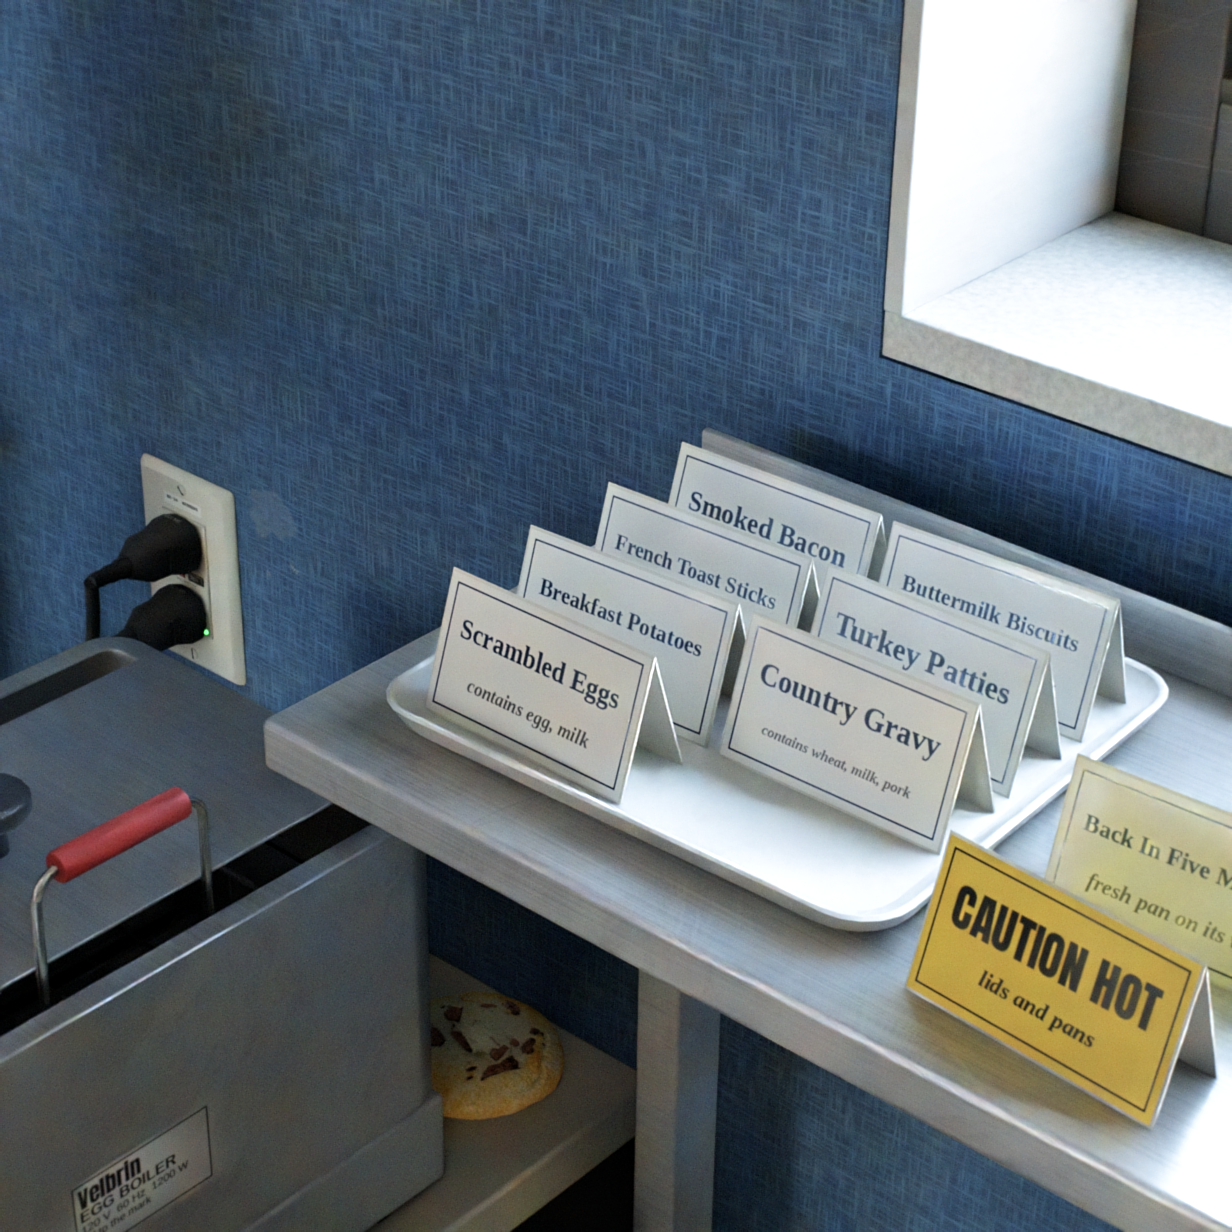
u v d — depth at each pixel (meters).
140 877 1.056
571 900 0.831
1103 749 0.877
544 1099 1.273
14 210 1.380
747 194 1.043
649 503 0.941
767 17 1.003
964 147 1.006
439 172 1.155
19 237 1.386
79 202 1.339
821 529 0.947
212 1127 1.065
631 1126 1.286
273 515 1.328
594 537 1.176
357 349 1.237
